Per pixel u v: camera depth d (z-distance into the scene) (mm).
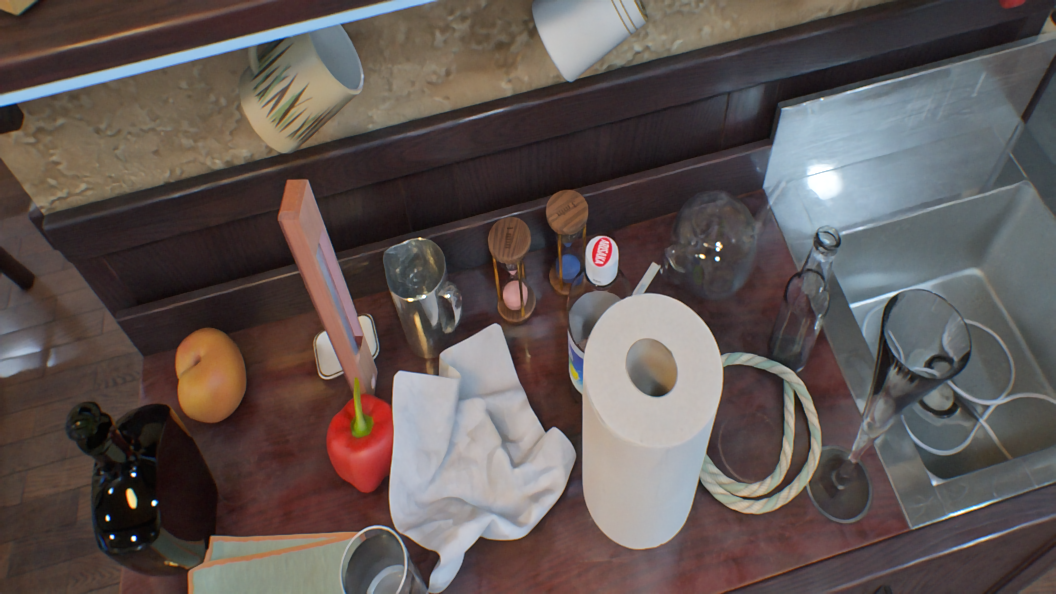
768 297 914
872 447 809
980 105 993
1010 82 976
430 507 788
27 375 1954
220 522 812
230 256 884
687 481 680
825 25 855
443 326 868
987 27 934
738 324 898
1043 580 1547
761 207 984
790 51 861
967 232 1029
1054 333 976
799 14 853
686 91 864
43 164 744
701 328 659
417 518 772
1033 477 781
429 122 814
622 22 672
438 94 807
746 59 853
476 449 818
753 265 939
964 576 1031
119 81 703
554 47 683
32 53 482
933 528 761
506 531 740
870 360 862
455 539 704
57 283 2103
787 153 963
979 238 1049
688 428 613
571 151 905
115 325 2018
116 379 1932
